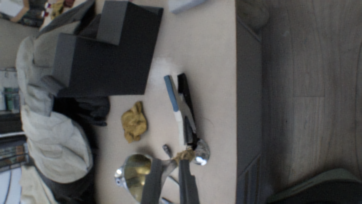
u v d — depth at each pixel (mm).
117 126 607
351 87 837
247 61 823
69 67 351
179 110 402
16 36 3068
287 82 1056
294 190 920
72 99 629
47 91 499
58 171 615
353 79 832
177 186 472
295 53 1022
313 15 924
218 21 405
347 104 849
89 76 385
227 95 399
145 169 335
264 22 942
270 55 1102
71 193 618
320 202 719
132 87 490
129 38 431
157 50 503
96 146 673
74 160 609
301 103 1017
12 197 2438
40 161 623
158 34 499
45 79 382
